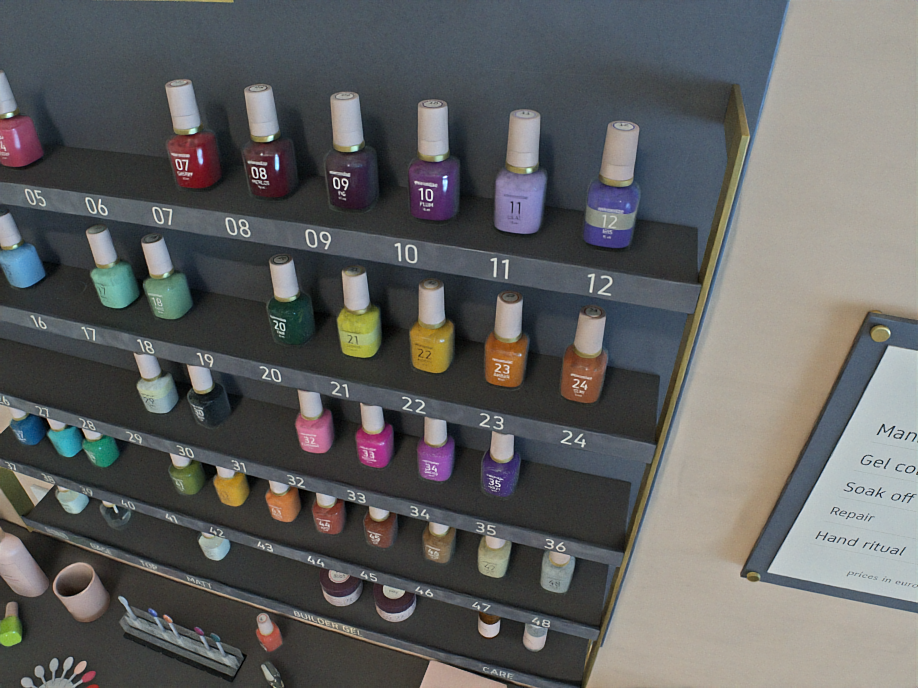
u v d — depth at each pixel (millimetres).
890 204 399
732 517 606
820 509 545
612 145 370
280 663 955
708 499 601
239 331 552
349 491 581
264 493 741
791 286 452
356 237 411
